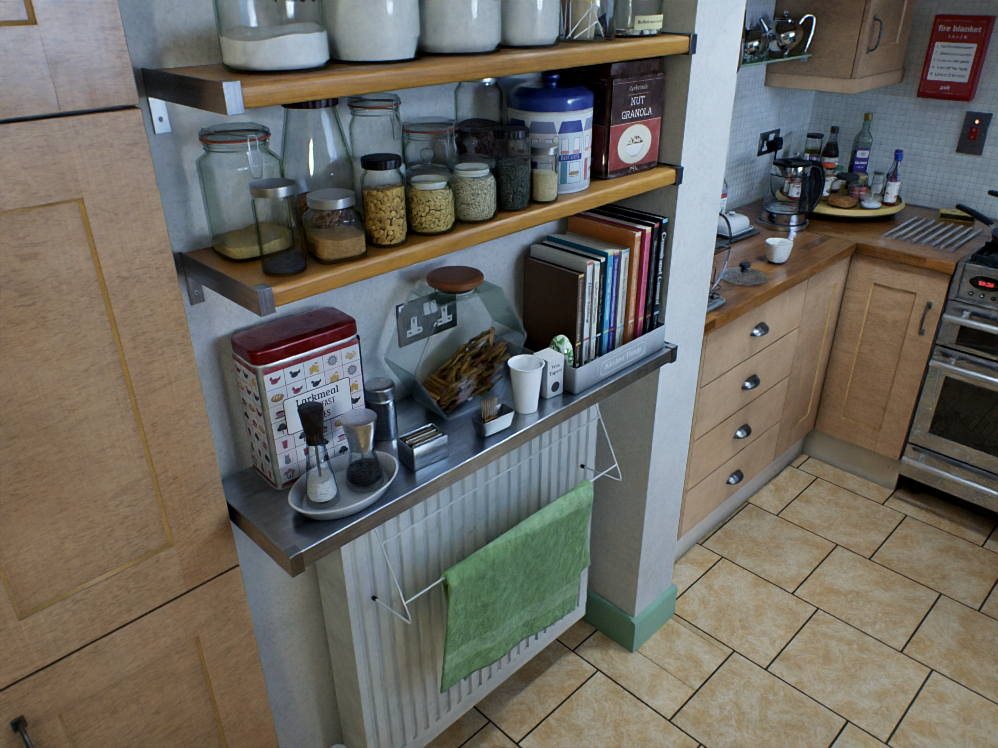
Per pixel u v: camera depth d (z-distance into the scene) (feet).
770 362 8.022
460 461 4.341
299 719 5.321
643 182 4.867
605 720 6.543
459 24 3.593
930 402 8.572
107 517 3.523
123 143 3.023
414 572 5.045
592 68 4.609
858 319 8.847
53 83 2.790
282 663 5.022
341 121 4.009
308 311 4.152
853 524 8.827
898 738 6.369
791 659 7.107
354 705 5.181
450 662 4.954
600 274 5.063
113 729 3.931
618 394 6.263
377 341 4.685
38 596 3.414
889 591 7.874
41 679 3.531
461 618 4.884
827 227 8.995
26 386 3.088
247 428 4.124
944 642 7.272
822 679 6.904
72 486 3.358
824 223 9.138
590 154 4.610
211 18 3.382
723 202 8.904
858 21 8.257
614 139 4.743
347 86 3.158
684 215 5.378
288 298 3.293
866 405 9.153
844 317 8.958
